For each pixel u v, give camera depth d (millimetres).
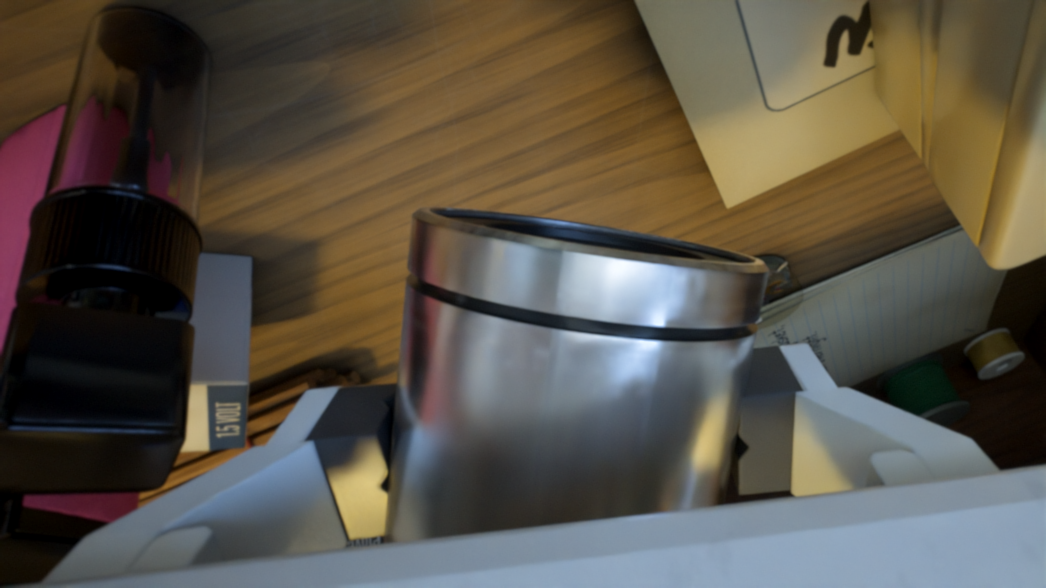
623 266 72
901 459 76
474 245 74
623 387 76
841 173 255
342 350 253
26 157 140
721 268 79
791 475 100
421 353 80
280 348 241
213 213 183
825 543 54
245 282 194
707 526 57
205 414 183
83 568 65
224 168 172
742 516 59
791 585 51
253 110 161
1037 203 139
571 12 166
